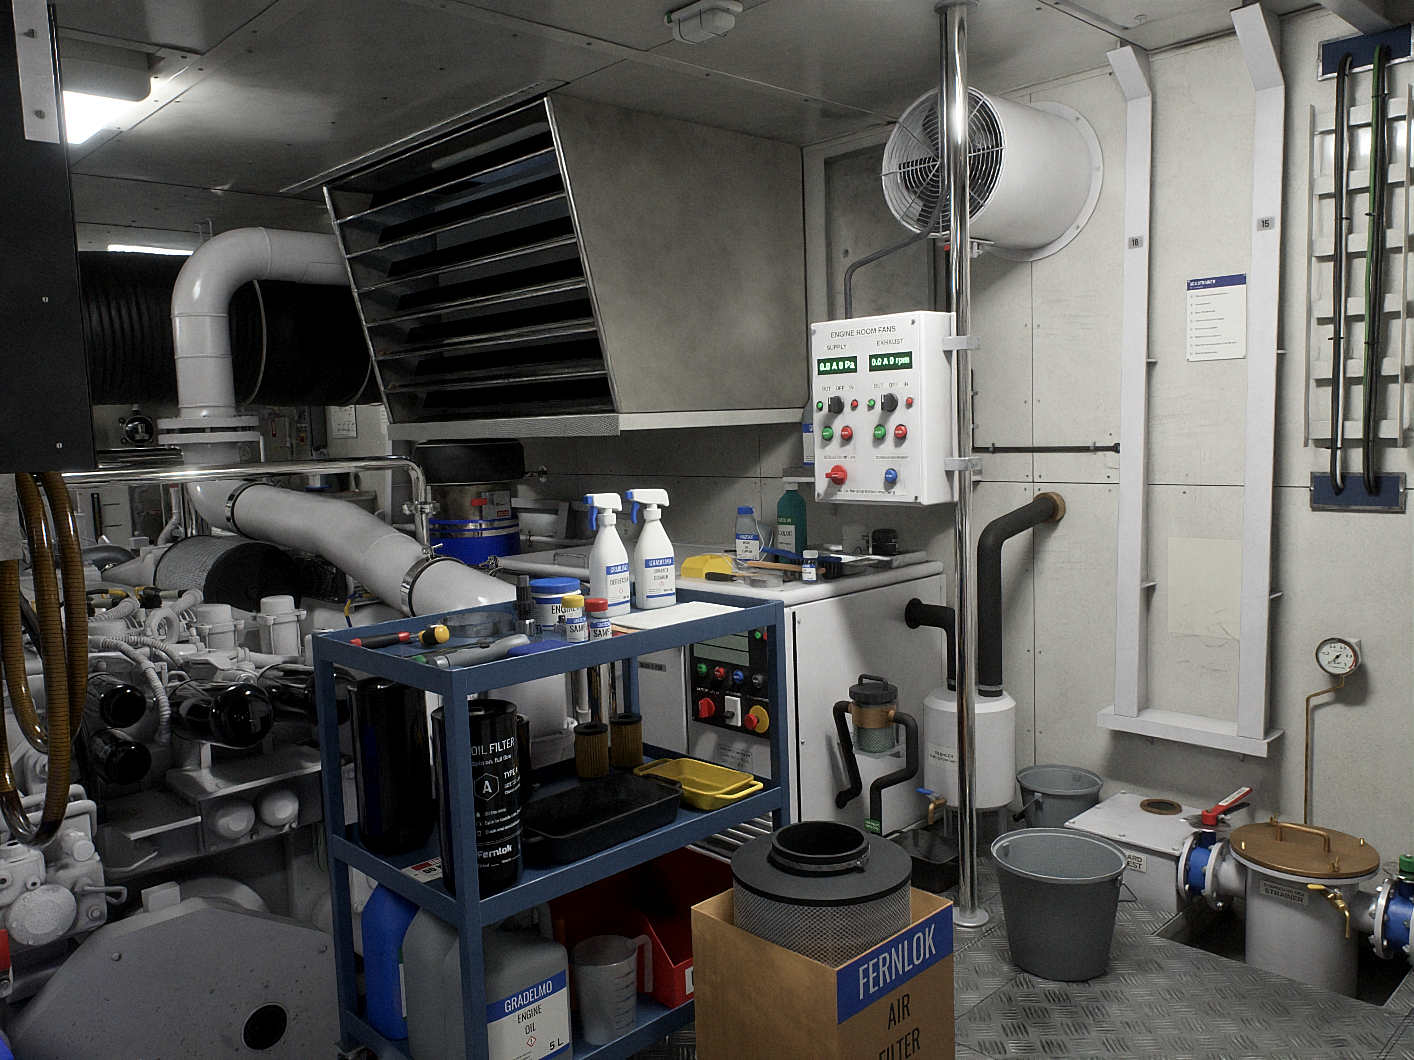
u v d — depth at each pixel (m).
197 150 3.581
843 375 2.750
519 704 2.579
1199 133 2.876
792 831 2.000
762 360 3.741
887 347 2.645
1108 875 2.386
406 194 4.032
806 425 3.726
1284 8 2.649
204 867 2.654
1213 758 3.008
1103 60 2.996
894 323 2.624
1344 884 2.476
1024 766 3.436
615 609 2.213
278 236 4.046
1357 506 2.682
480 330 3.979
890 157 3.048
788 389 3.839
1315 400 2.738
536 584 2.105
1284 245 2.755
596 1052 1.880
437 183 3.874
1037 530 3.325
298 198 4.368
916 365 2.590
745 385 3.690
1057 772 3.286
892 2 2.513
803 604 2.917
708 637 2.018
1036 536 3.330
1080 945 2.416
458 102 3.160
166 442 3.847
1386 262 2.599
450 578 2.801
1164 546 3.049
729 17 2.464
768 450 4.093
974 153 2.832
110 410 6.702
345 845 1.976
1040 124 2.926
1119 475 3.020
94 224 4.738
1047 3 2.557
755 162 3.672
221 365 3.914
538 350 3.813
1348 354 2.676
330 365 4.869
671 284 3.440
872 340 2.675
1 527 1.692
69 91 2.688
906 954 1.849
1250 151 2.791
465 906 1.684
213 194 4.238
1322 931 2.484
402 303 4.320
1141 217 2.938
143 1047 2.119
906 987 1.854
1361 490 2.670
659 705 3.255
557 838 1.883
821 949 1.799
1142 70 2.924
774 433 4.063
